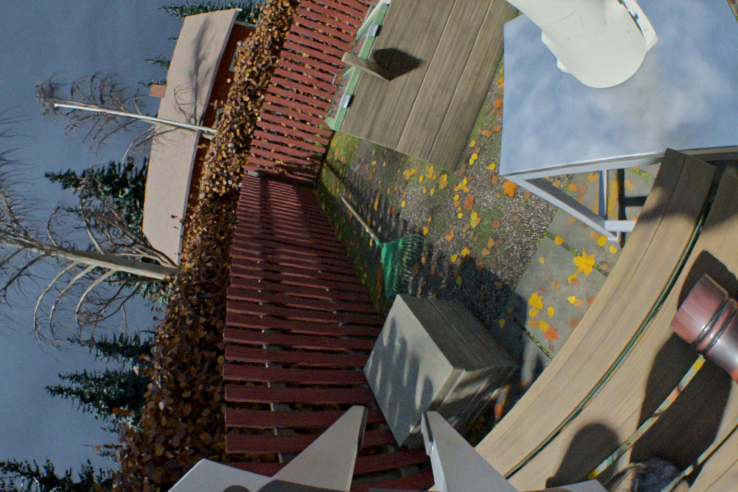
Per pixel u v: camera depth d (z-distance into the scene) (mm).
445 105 1452
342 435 120
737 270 141
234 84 3692
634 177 771
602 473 211
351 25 3221
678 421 162
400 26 1189
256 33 3624
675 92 236
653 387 196
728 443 109
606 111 338
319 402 1226
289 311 1697
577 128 385
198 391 1686
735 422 346
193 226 3660
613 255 827
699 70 197
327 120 1795
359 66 1176
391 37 1207
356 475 1005
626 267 249
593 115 358
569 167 409
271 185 3685
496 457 339
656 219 222
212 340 2060
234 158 4101
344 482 86
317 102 3591
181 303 2211
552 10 254
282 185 3845
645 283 227
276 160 4459
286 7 3342
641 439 189
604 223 701
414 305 1262
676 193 202
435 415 146
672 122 246
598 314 270
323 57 3323
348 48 3350
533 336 1067
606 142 340
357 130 1389
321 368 2310
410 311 1210
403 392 1147
